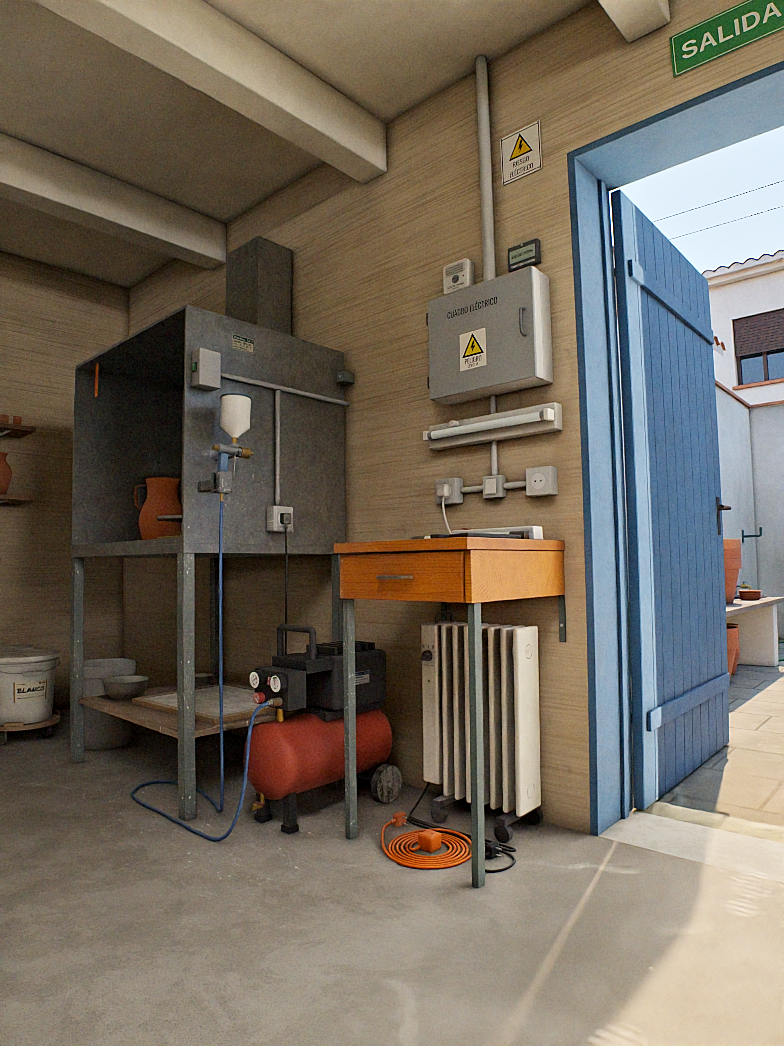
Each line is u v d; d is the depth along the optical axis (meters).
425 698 2.038
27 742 2.852
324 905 1.464
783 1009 1.046
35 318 3.546
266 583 2.899
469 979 1.180
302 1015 1.083
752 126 1.774
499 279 1.988
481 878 1.543
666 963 1.204
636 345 2.112
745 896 1.440
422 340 2.334
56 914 1.405
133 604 3.755
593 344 1.954
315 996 1.136
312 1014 1.086
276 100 2.086
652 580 2.101
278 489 2.282
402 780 2.319
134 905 1.455
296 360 2.399
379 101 2.371
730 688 3.870
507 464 2.074
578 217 1.935
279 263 2.786
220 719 1.957
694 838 1.773
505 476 2.077
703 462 2.582
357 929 1.361
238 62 1.976
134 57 2.110
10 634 3.375
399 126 2.452
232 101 2.067
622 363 2.082
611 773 1.898
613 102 1.860
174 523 2.694
